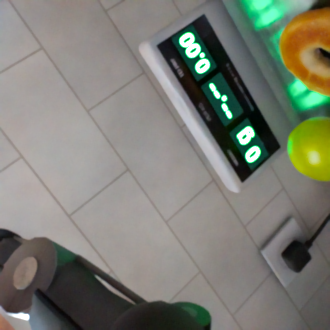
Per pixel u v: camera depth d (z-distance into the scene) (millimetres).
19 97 380
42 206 388
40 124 388
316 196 548
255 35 357
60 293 77
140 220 433
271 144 404
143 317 63
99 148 414
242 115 388
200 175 467
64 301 74
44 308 74
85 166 407
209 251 471
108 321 68
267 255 495
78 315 71
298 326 531
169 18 451
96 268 85
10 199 376
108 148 418
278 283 517
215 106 374
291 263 484
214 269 474
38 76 388
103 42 417
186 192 459
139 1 436
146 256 436
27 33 384
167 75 355
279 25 321
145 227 436
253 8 335
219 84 377
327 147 293
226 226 482
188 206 459
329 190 559
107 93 418
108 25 420
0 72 373
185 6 461
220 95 377
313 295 543
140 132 434
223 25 381
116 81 423
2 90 374
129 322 63
